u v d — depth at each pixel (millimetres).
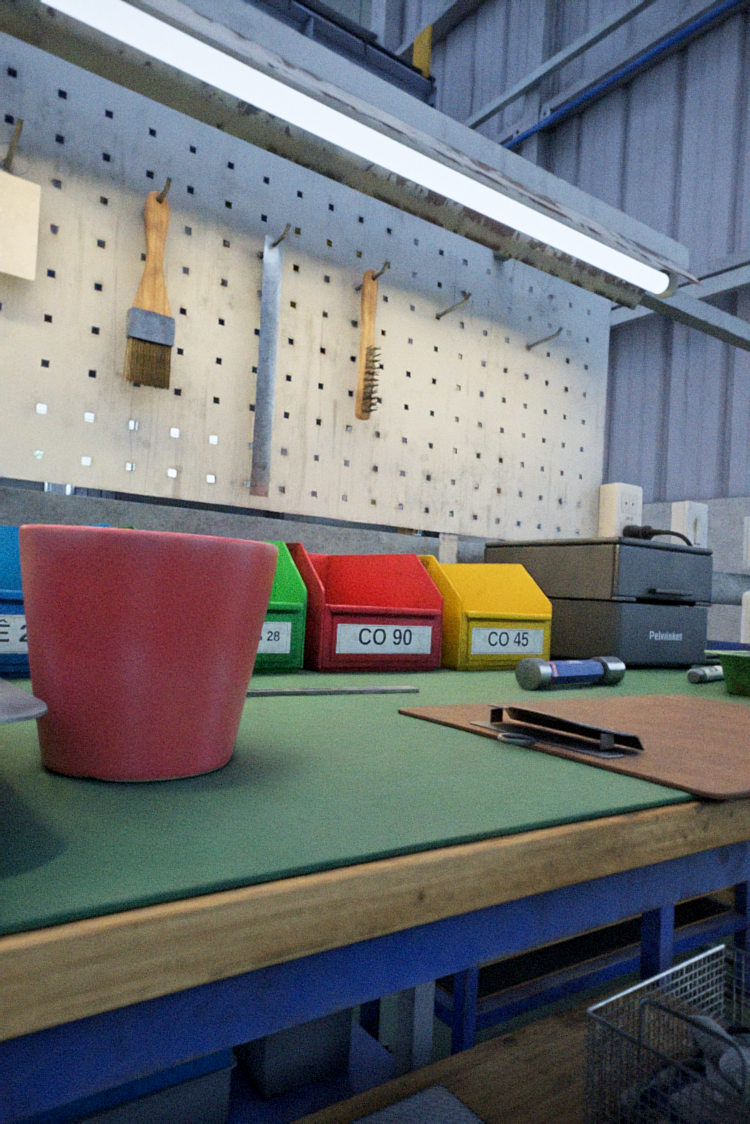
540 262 1088
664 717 530
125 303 886
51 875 197
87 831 232
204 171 943
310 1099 1140
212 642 293
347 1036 1215
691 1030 1004
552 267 1103
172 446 918
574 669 711
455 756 370
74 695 283
